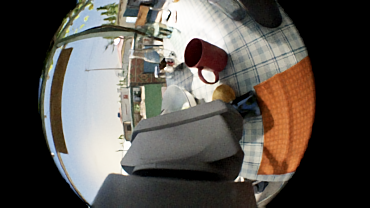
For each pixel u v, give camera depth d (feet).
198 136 0.189
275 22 0.220
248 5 0.252
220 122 0.202
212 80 0.966
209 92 1.013
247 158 0.573
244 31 0.556
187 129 0.225
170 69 1.356
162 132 0.247
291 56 0.240
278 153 0.320
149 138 0.237
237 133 0.249
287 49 0.256
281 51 0.313
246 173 0.533
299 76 0.206
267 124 0.465
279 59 0.349
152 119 0.326
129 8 13.998
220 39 0.808
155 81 3.553
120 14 14.815
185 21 1.313
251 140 0.577
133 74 3.207
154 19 13.477
